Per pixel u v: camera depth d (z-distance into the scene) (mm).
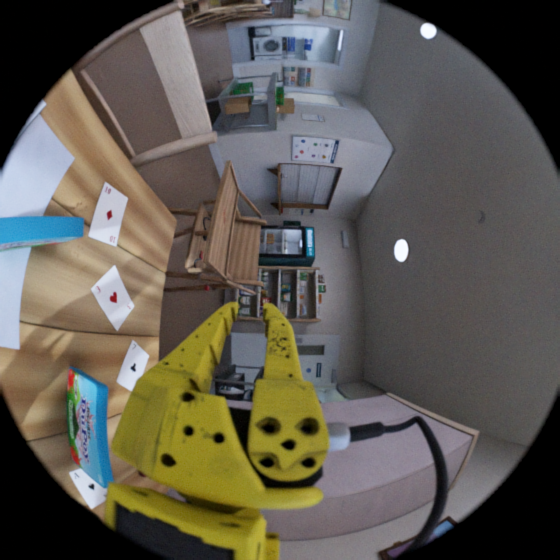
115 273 228
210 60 1101
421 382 1421
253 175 2593
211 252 608
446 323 1230
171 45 77
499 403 413
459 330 1051
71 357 122
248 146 2038
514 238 488
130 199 241
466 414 690
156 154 301
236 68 1822
